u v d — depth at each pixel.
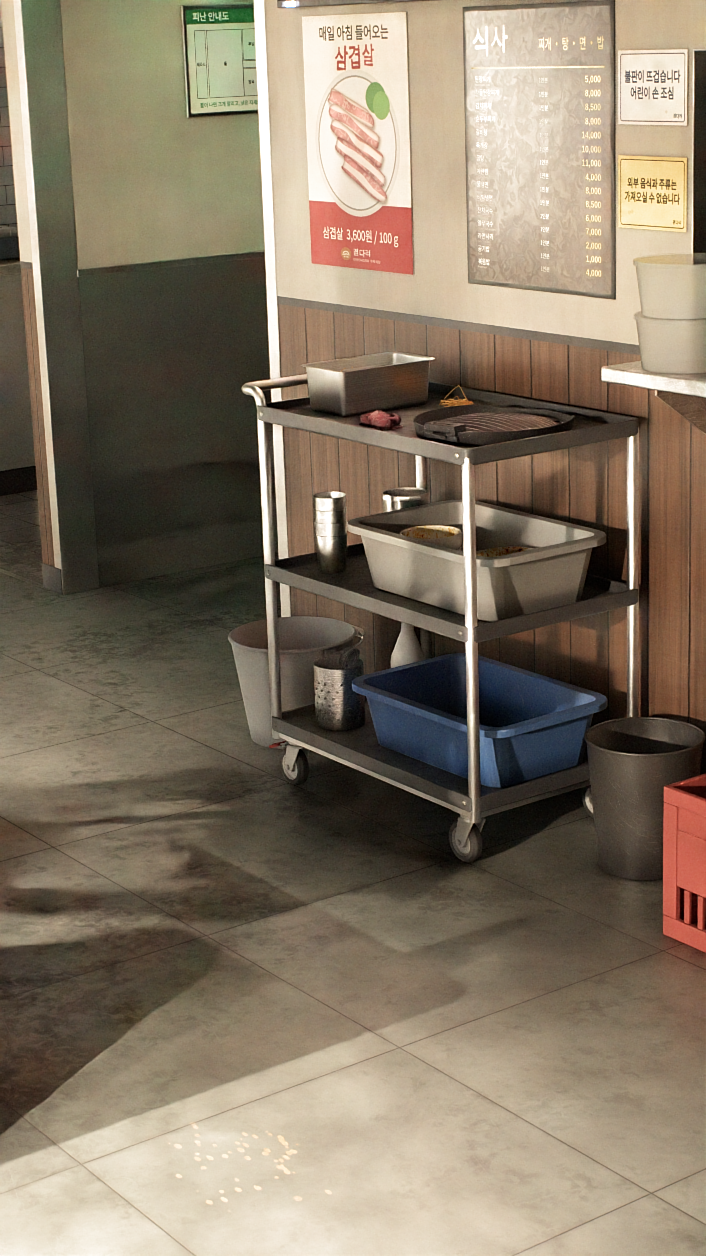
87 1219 3.091
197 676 5.687
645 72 4.155
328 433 4.405
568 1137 3.271
